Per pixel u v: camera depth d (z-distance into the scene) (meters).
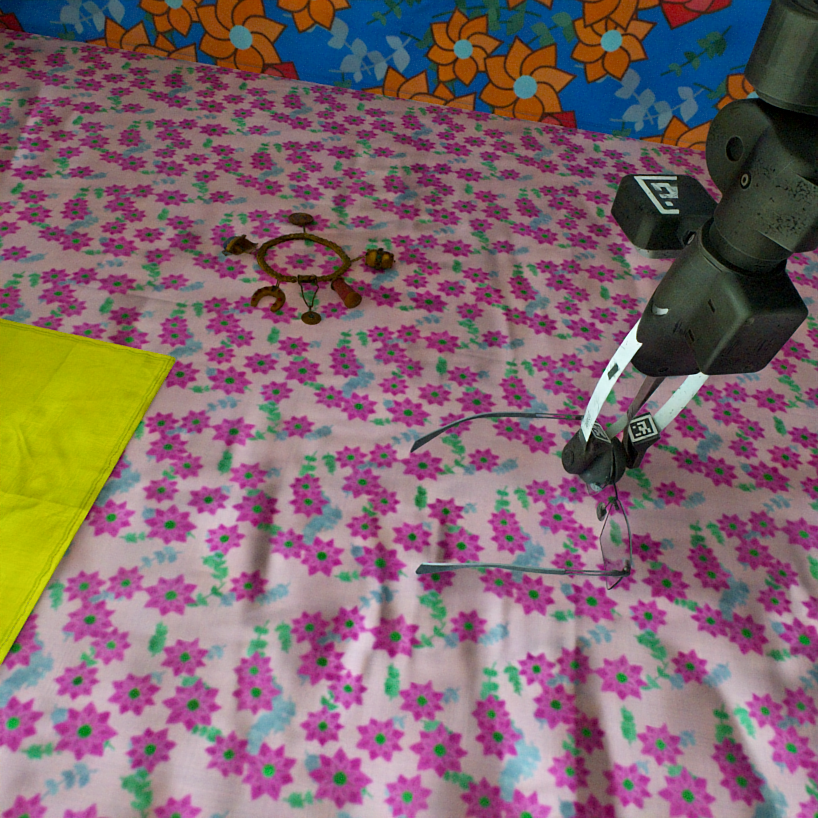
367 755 0.478
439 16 0.976
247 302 0.742
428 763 0.479
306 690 0.501
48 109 0.931
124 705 0.482
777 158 0.392
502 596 0.562
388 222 0.854
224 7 1.001
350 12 0.986
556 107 1.030
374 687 0.507
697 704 0.524
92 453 0.604
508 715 0.505
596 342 0.759
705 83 0.988
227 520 0.579
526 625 0.549
